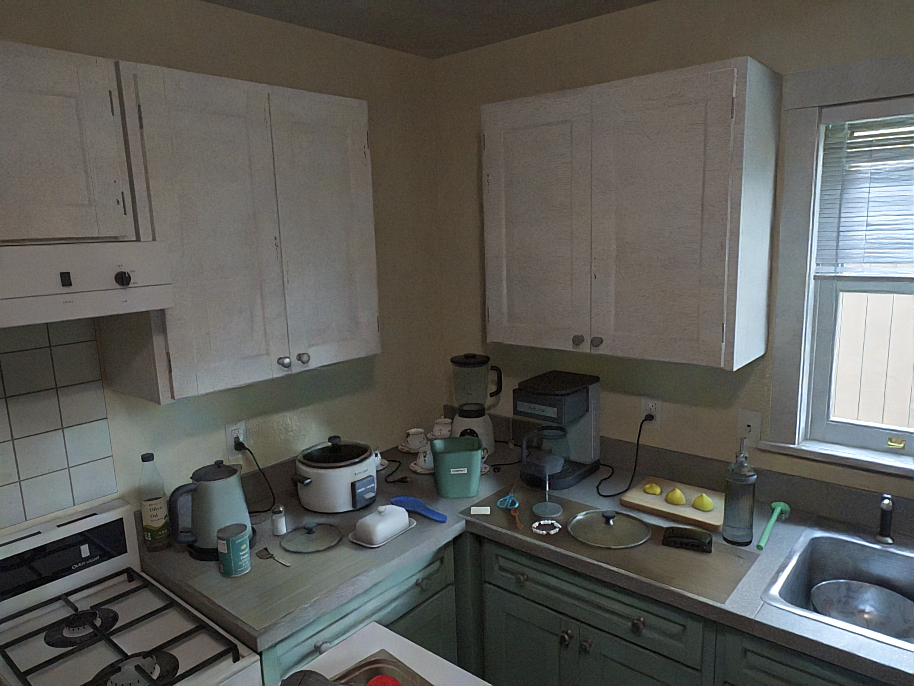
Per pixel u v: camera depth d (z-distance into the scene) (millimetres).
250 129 1588
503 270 2045
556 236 1898
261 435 2067
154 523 1724
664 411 2108
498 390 2362
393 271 2443
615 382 2207
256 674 1351
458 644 1997
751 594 1460
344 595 1546
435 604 1870
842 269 1719
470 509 1943
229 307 1590
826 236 1736
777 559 1605
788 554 1621
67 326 1602
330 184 1789
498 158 1986
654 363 2103
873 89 1592
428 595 1842
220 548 1591
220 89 1519
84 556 1589
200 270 1526
